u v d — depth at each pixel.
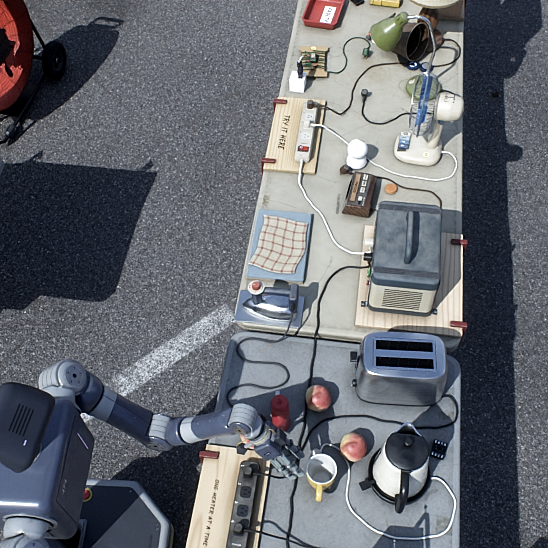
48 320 3.398
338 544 2.085
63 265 3.568
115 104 4.177
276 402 2.148
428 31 3.141
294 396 2.341
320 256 2.639
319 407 2.258
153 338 3.324
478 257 3.501
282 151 2.908
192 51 4.405
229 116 4.089
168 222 3.690
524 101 4.065
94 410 1.987
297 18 3.383
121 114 4.130
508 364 3.185
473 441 3.000
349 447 2.164
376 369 2.173
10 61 4.164
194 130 4.039
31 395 1.624
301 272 2.577
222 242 3.608
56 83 4.294
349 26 3.338
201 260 3.553
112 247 3.617
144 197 3.787
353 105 3.056
